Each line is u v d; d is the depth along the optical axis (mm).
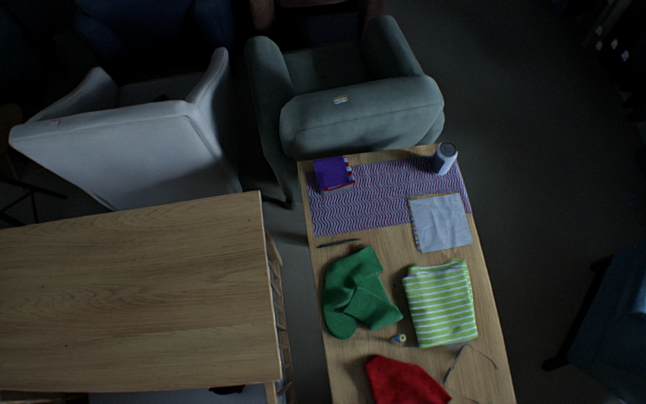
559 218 1951
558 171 2059
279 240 1938
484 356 1018
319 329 1772
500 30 2481
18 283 1048
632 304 1226
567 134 2154
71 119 1061
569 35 2487
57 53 2500
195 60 2220
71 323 1011
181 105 1090
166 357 985
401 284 1106
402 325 1061
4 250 1085
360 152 1407
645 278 1251
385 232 1166
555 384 1624
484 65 2352
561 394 1602
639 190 2004
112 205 1721
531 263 1862
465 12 2545
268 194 2032
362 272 1104
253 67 1581
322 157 1390
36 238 1100
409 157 1260
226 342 1001
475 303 1078
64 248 1089
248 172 2082
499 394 975
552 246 1892
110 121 1054
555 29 2505
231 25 2022
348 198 1208
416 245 1149
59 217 2000
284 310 1706
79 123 1052
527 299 1793
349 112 1160
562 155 2099
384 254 1141
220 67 1544
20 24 2011
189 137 1187
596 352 1290
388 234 1163
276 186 2049
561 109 2225
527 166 2073
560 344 1697
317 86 1772
